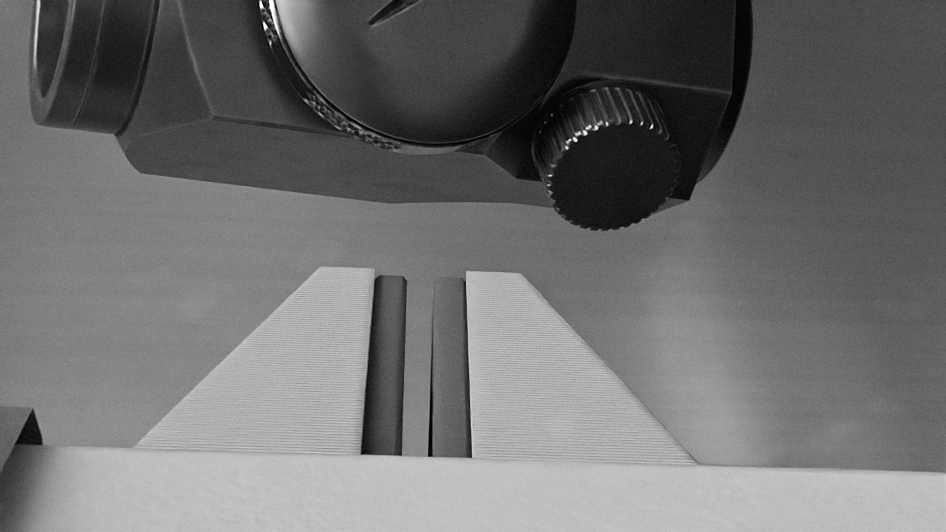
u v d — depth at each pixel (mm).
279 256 358
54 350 361
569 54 262
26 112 335
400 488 67
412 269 365
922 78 361
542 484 68
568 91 262
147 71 254
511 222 363
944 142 369
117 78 254
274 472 68
